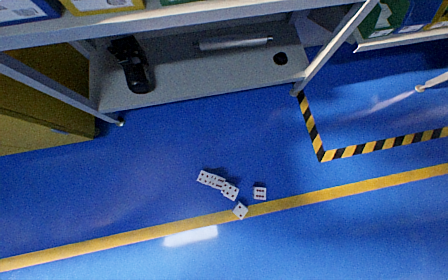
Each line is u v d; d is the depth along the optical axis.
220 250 0.629
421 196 0.694
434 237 0.656
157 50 0.657
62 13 0.305
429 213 0.678
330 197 0.684
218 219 0.655
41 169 0.689
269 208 0.669
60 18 0.302
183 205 0.666
